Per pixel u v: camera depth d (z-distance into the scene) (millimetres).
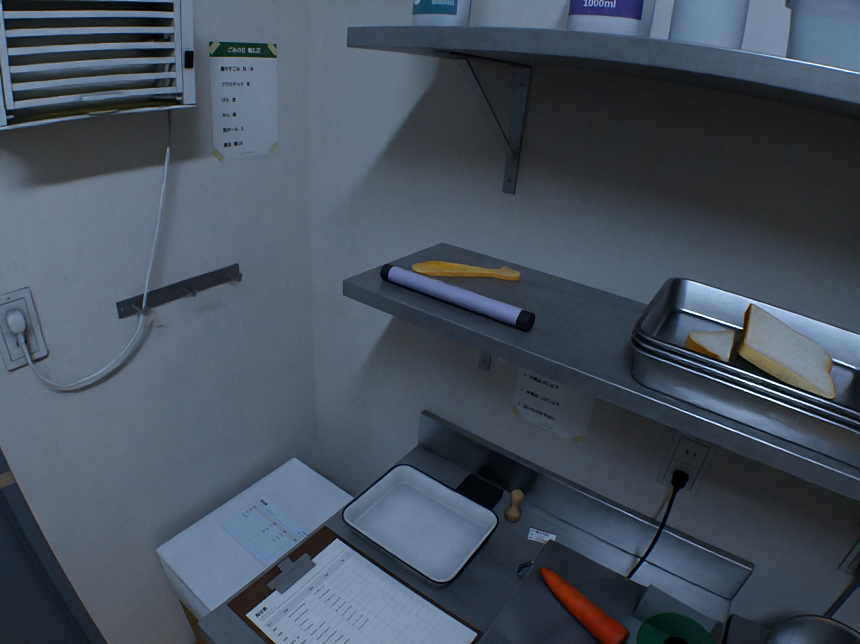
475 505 918
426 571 820
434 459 1077
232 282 991
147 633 1056
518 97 734
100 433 836
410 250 968
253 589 753
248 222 976
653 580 817
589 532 912
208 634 674
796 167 550
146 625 1047
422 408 1099
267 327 1111
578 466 904
